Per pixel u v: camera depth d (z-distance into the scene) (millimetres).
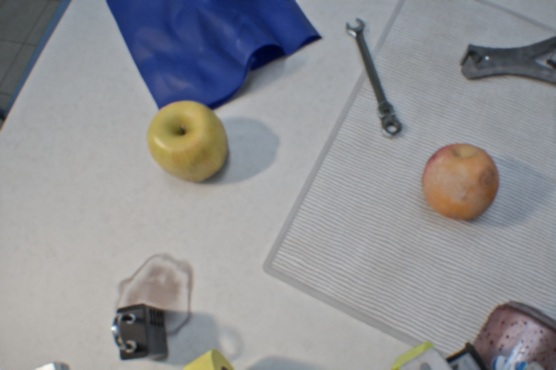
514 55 469
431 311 396
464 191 370
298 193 444
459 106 470
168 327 402
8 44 1446
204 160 405
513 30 504
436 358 259
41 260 427
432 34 504
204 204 443
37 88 500
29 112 489
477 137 456
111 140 472
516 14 513
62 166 463
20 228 440
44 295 415
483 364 282
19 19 1485
